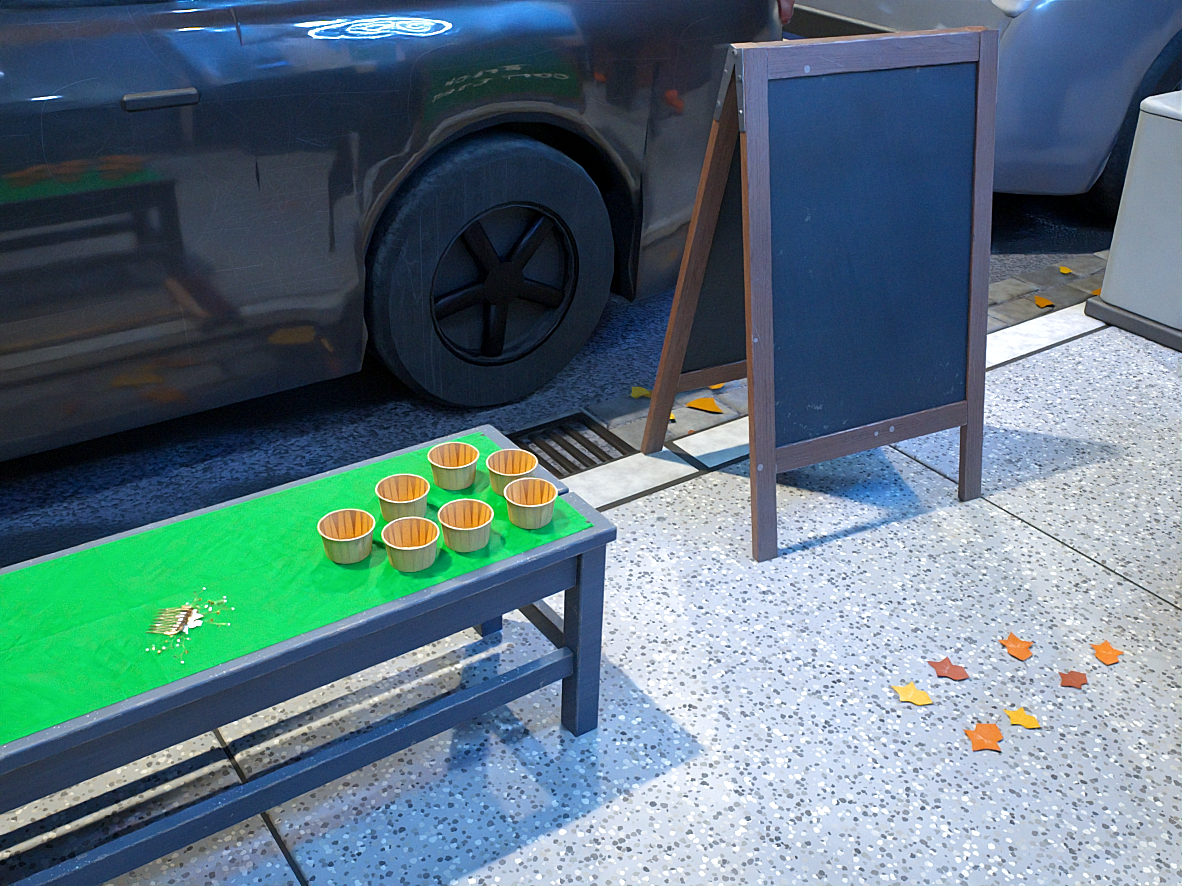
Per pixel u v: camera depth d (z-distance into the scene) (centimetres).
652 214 278.4
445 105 234.4
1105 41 355.5
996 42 206.7
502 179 253.0
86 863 130.5
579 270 277.7
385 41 222.9
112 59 196.4
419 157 237.9
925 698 181.3
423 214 245.2
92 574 142.1
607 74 254.2
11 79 188.6
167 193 210.7
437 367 265.8
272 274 227.8
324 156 225.0
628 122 264.6
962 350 222.8
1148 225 297.1
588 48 248.1
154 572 142.9
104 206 205.2
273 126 216.1
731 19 271.0
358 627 135.8
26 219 198.6
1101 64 359.0
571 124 257.0
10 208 196.4
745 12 274.2
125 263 210.7
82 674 126.4
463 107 237.5
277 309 232.1
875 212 204.8
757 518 209.4
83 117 196.2
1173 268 295.0
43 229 200.7
